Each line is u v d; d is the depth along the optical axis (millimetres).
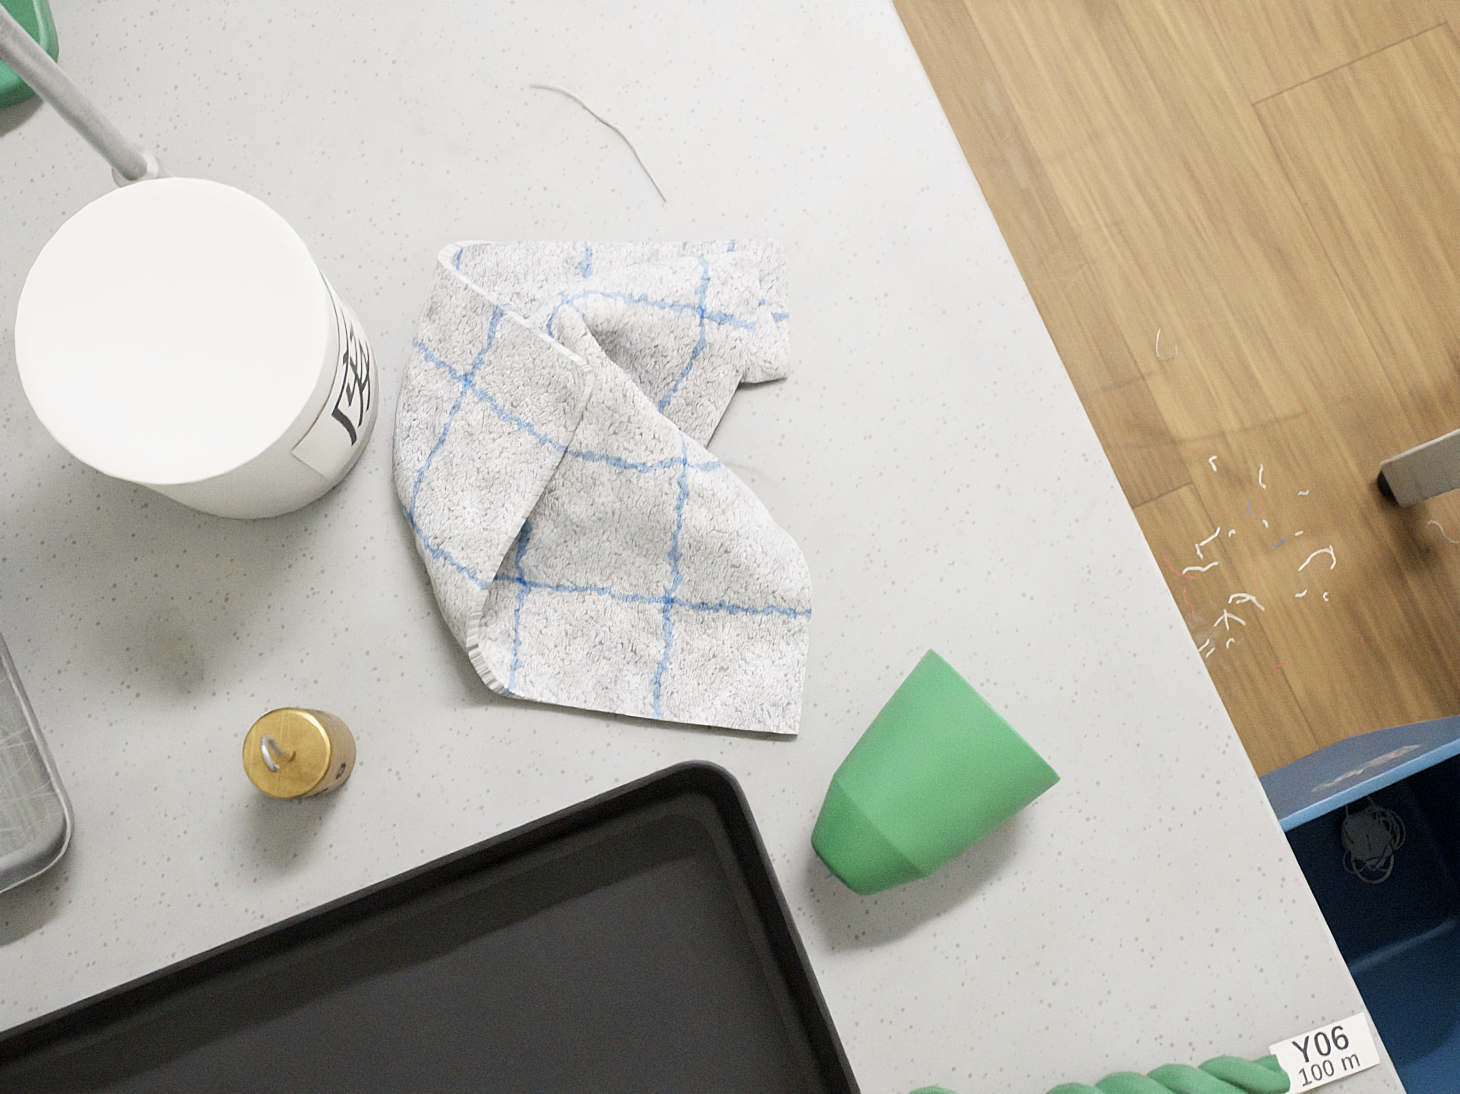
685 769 485
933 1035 517
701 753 529
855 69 560
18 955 521
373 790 528
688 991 517
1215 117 1393
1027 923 522
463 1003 516
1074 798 527
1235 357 1365
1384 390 1361
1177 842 525
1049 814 526
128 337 461
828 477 541
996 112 1394
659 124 558
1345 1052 513
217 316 462
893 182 555
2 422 544
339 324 484
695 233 552
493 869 520
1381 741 1191
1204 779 528
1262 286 1373
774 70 560
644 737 530
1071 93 1396
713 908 520
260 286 463
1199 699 531
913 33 1403
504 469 505
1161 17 1405
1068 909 522
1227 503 1348
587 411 498
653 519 510
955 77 1398
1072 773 528
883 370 546
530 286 546
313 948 517
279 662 533
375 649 534
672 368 526
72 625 535
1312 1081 510
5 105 551
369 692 532
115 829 526
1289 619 1335
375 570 537
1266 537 1344
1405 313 1370
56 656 533
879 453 542
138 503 540
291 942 513
